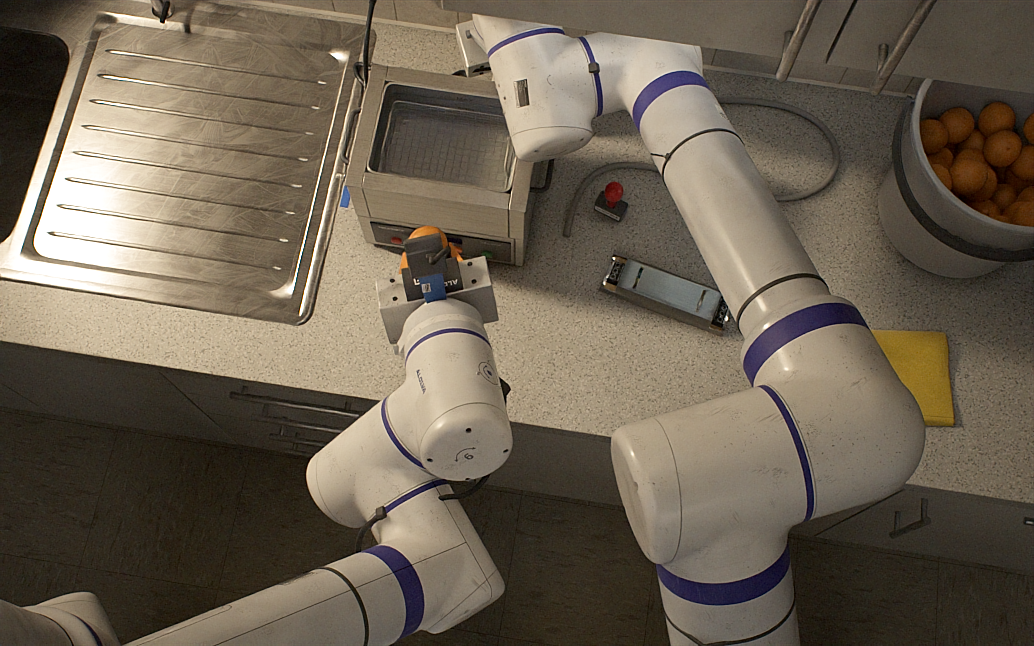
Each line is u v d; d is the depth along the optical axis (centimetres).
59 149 166.9
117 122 168.7
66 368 185.5
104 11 174.1
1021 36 103.2
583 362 156.9
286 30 173.2
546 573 236.1
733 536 98.6
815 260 162.0
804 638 232.3
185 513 239.6
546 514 240.0
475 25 141.4
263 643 96.4
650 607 234.1
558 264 161.5
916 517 190.0
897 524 186.7
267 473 242.4
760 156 167.2
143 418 217.8
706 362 157.0
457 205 143.6
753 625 103.5
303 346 157.3
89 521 238.9
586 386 155.8
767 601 103.0
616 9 109.3
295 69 171.8
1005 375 156.7
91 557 236.5
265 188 165.4
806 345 103.6
